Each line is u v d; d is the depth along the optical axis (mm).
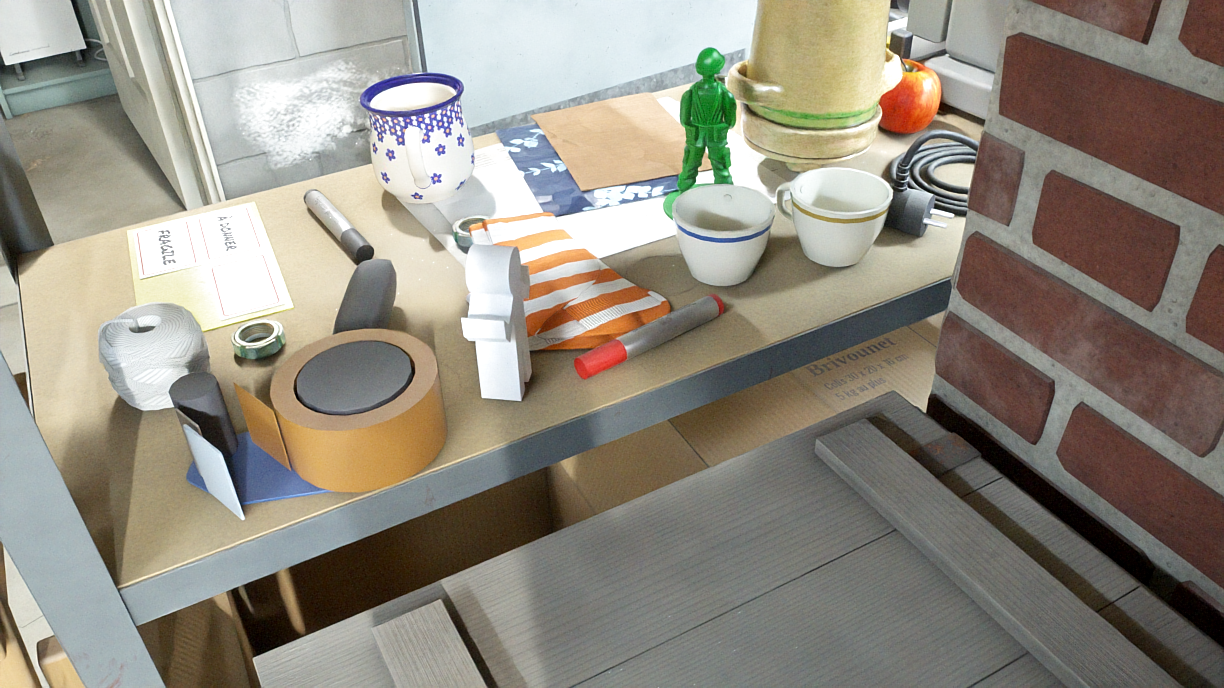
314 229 890
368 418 592
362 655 593
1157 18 539
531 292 770
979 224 704
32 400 711
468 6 2149
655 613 610
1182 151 548
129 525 603
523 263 810
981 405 755
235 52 2146
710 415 1136
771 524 666
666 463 1010
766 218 785
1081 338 650
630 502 687
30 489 501
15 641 580
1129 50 559
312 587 1180
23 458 491
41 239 882
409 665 570
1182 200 559
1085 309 640
